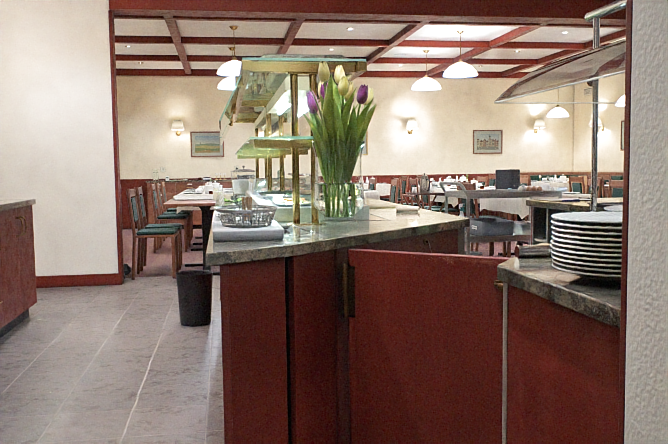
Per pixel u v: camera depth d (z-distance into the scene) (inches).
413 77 526.49
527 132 545.16
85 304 221.87
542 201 172.38
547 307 45.02
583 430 40.85
